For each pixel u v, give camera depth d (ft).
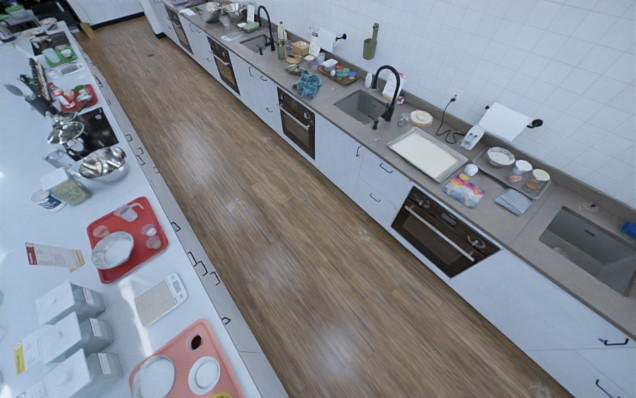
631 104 3.708
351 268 7.059
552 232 5.105
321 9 7.453
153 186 6.024
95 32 18.010
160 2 13.442
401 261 7.127
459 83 5.476
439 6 4.988
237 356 3.328
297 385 5.537
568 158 4.659
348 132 6.128
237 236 7.793
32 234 4.571
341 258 7.245
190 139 10.623
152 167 8.165
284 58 8.491
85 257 4.261
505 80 4.782
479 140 5.743
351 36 7.112
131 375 3.188
